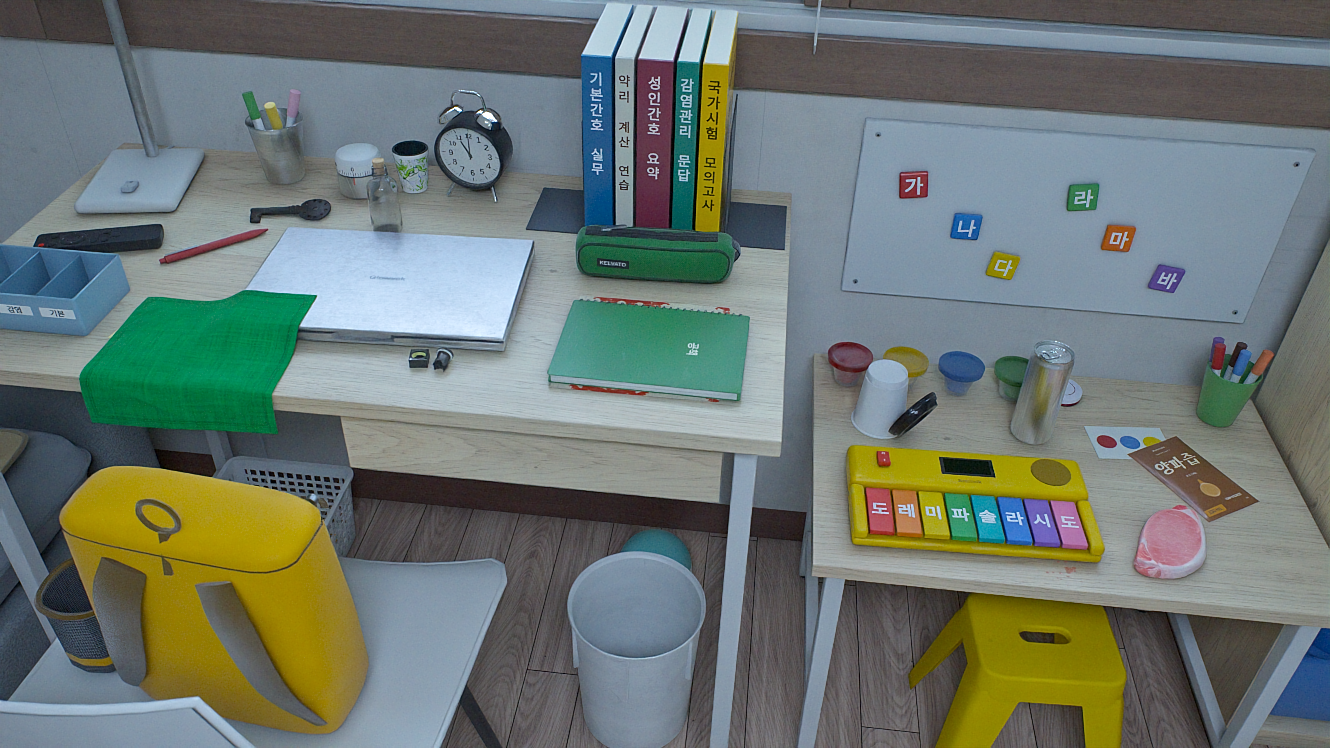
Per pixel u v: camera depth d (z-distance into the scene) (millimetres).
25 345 1192
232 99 1576
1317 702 1604
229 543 963
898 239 1578
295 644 1019
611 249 1305
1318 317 1461
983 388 1621
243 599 985
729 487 1930
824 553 1341
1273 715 1641
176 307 1249
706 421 1119
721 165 1302
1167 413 1584
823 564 1326
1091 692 1458
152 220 1420
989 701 1479
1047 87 1414
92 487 1015
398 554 1937
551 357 1201
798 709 1697
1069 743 1661
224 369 1165
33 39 1553
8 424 1694
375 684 1172
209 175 1526
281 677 1050
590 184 1337
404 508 2031
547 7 1443
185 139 1625
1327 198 1481
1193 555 1333
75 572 1156
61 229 1395
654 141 1293
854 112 1482
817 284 1655
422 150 1493
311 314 1220
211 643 1039
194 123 1607
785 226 1449
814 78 1441
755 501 1943
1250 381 1524
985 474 1406
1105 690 1455
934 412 1572
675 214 1349
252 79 1553
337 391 1142
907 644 1806
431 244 1350
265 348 1190
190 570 975
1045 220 1534
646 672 1489
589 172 1328
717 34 1305
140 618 1040
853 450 1440
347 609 1072
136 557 981
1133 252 1548
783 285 1334
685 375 1159
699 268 1308
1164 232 1524
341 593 1056
